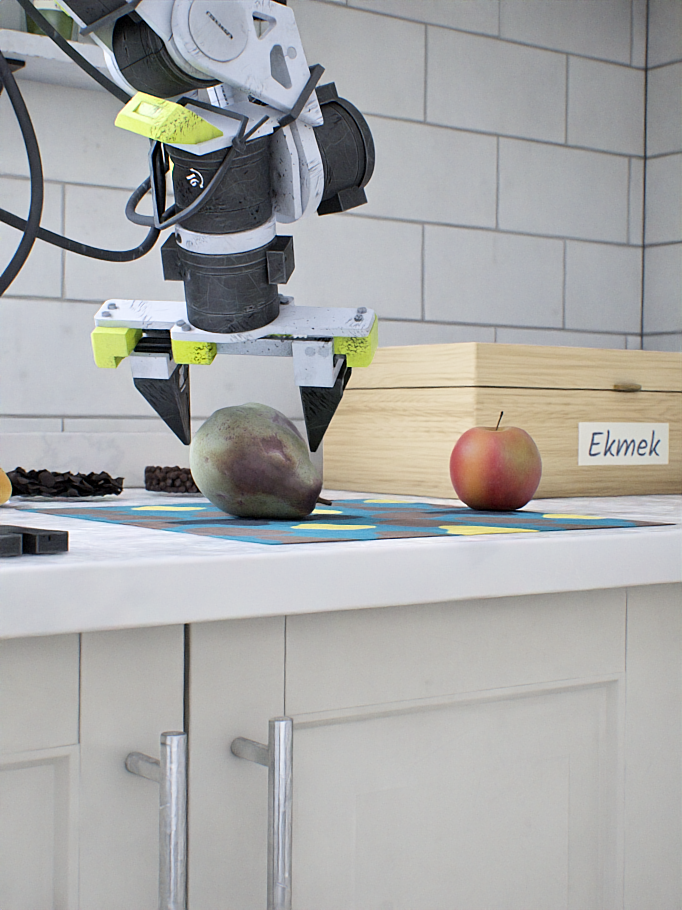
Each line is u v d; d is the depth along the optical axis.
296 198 0.827
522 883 0.845
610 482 1.255
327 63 1.455
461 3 1.554
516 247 1.608
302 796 0.761
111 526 0.851
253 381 1.413
